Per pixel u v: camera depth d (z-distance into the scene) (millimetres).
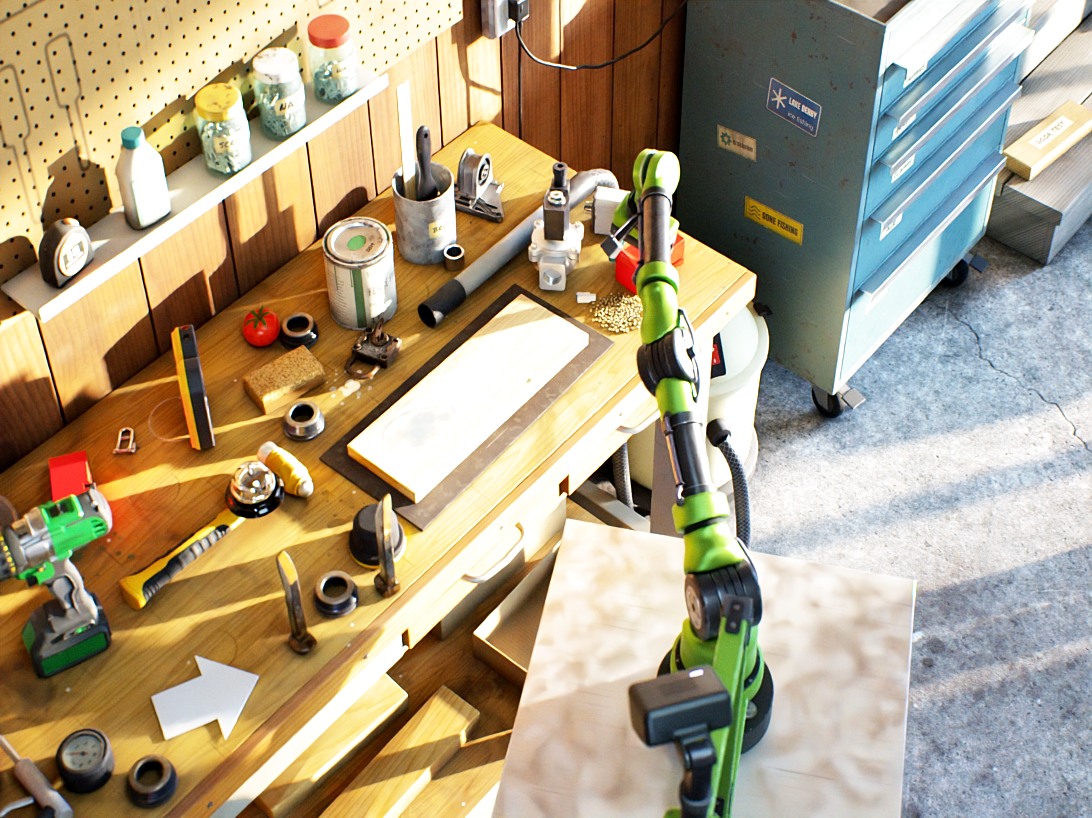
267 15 2375
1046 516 3518
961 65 3269
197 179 2344
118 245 2247
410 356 2531
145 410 2457
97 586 2232
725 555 2150
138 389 2487
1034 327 3916
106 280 2381
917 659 3269
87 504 2024
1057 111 4122
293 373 2465
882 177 3280
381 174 2786
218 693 2110
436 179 2678
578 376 2493
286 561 2051
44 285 2193
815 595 2457
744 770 2254
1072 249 4107
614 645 2397
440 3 2675
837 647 2392
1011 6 3392
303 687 2119
